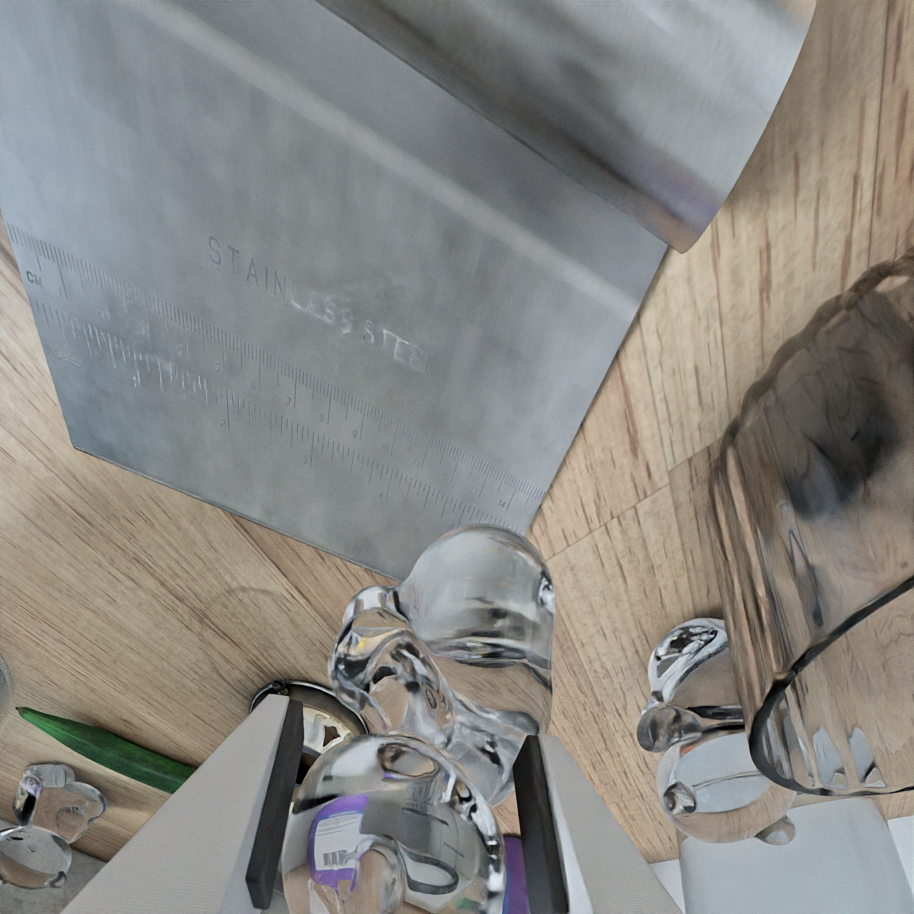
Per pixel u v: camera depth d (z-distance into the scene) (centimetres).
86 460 15.2
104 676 23.8
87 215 10.6
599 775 25.9
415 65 7.9
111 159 9.9
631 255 10.2
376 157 9.5
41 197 10.5
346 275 11.0
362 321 11.6
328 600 18.6
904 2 7.8
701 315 11.0
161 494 15.9
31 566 18.8
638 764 24.7
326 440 13.9
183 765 29.3
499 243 10.3
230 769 5.5
